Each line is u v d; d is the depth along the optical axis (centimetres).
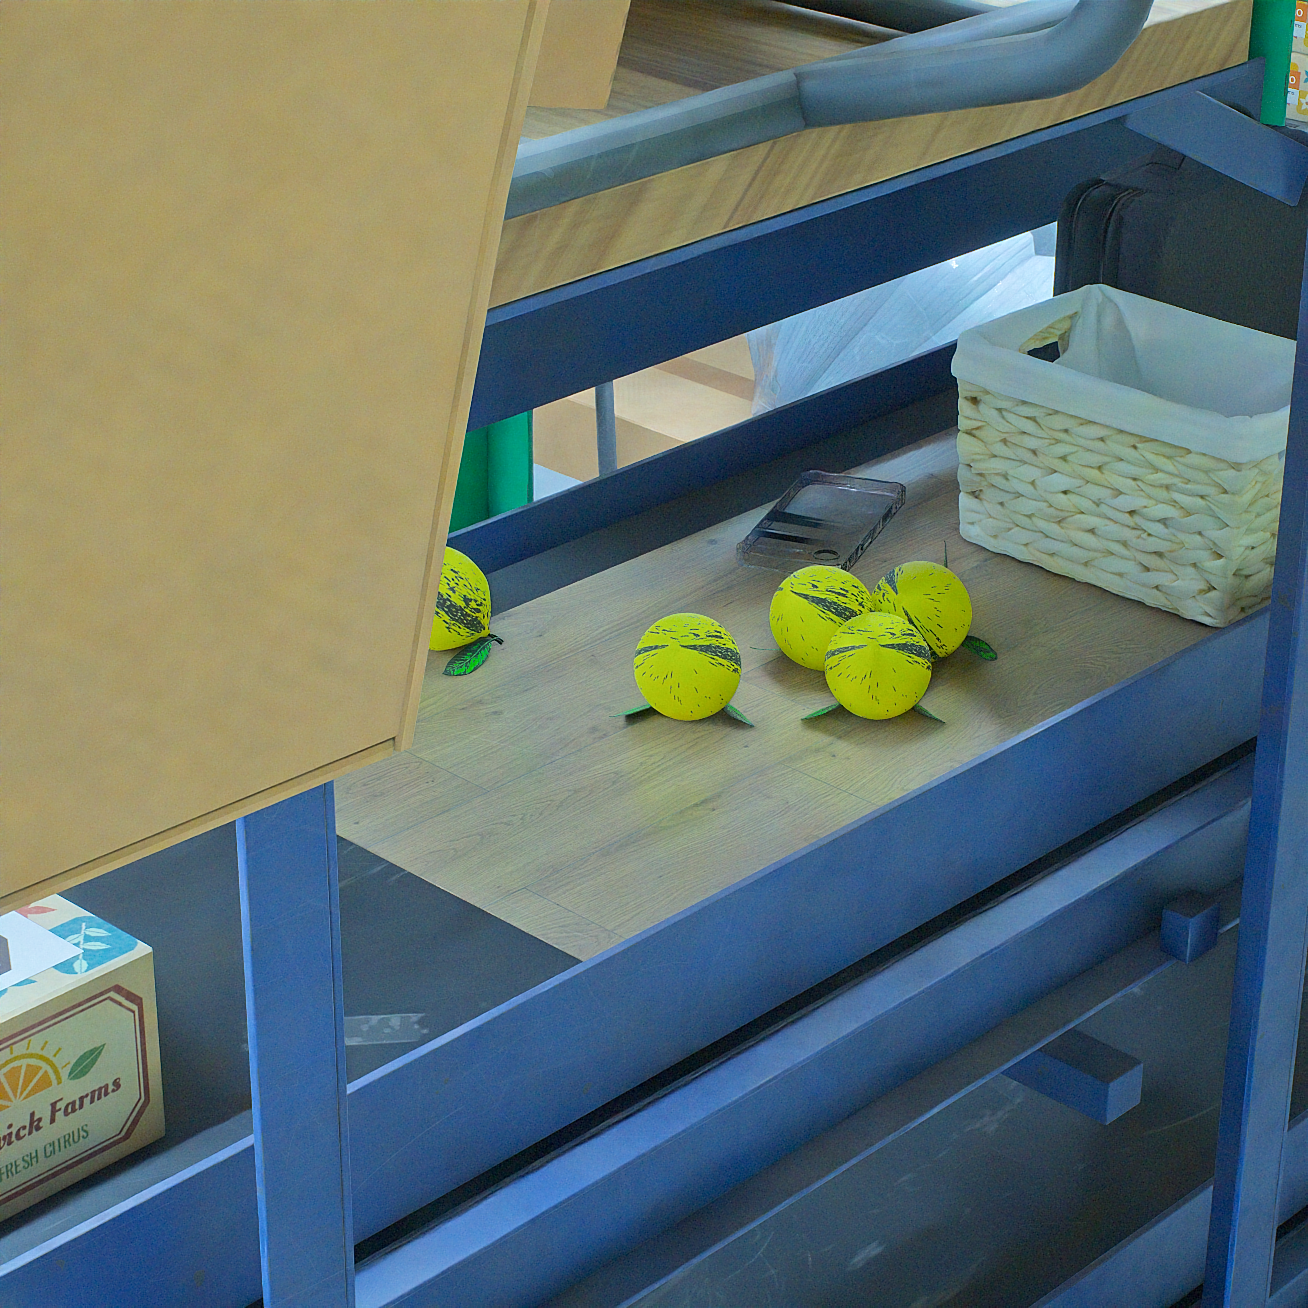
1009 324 210.6
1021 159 248.6
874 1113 170.3
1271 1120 188.4
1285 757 176.0
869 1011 164.2
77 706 48.5
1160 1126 222.8
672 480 220.9
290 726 52.5
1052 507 206.7
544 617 202.4
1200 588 200.2
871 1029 169.1
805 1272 207.4
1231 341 209.6
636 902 170.2
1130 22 115.1
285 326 45.2
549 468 359.7
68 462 44.4
